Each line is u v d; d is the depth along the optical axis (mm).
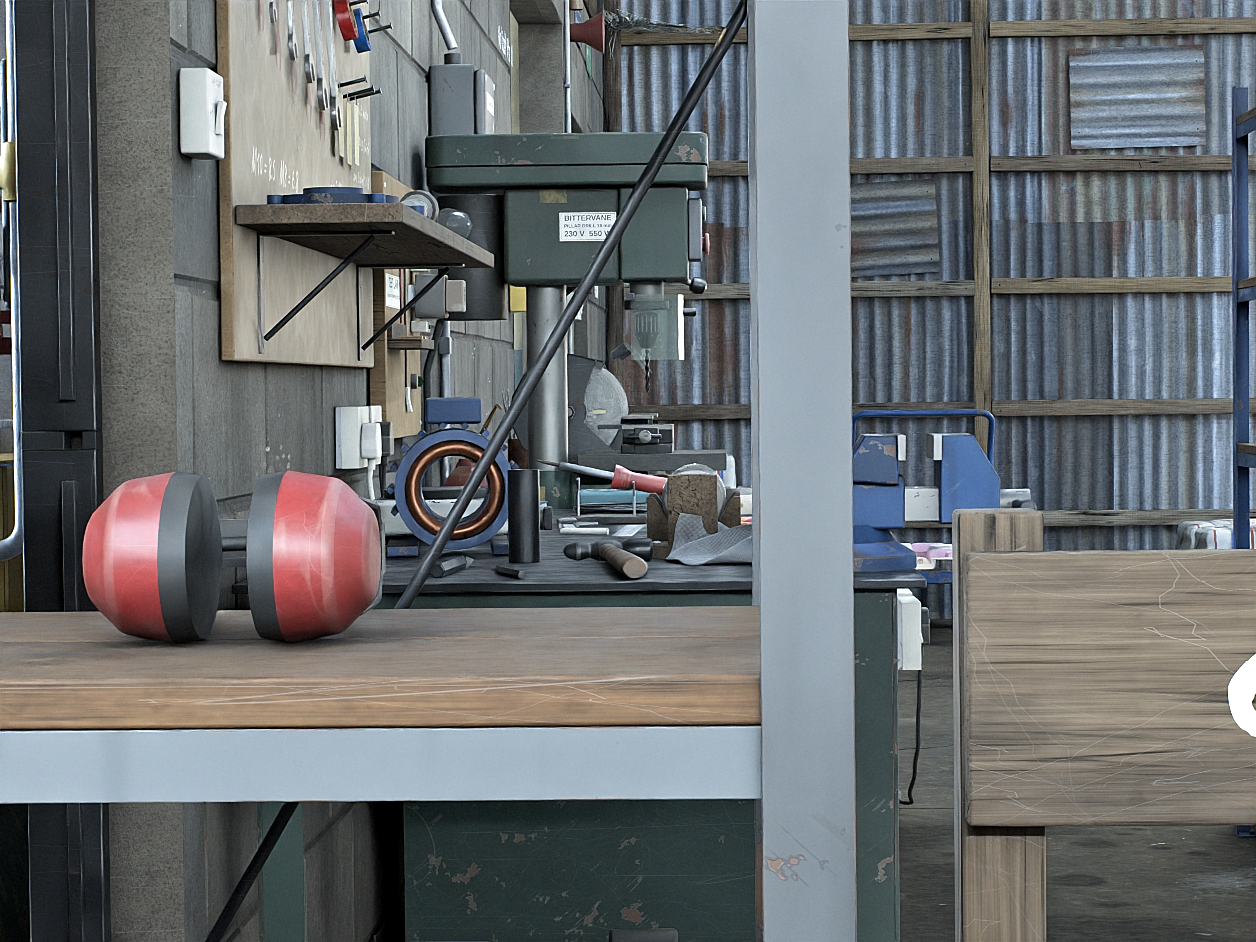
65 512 2763
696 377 12732
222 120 2871
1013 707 1427
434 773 1146
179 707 1148
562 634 1328
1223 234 12637
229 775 1149
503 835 4198
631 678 1142
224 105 2866
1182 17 12607
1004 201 12672
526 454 5885
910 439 12704
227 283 3044
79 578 2778
